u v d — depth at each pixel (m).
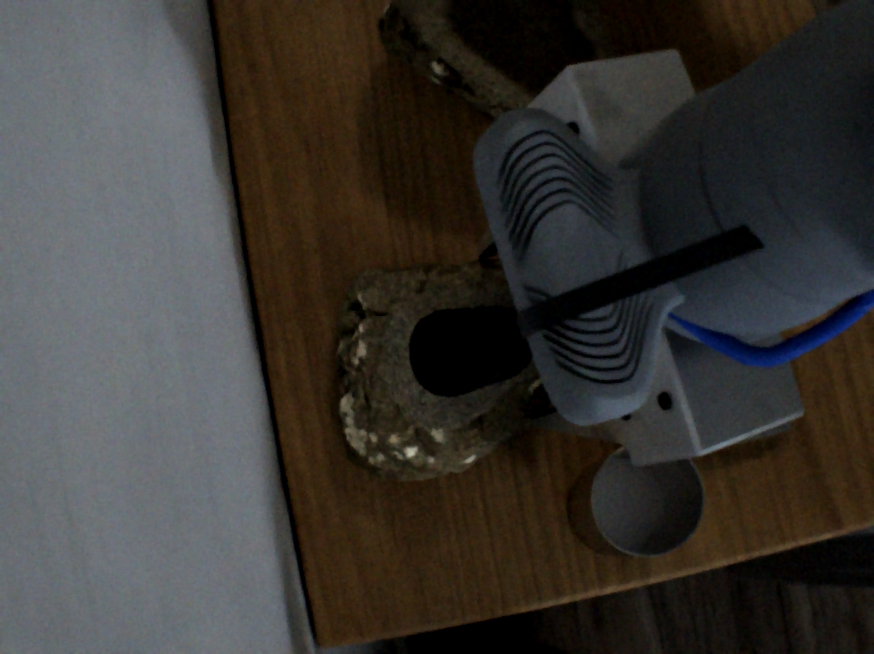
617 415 0.296
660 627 1.270
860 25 0.235
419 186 0.541
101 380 0.229
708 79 0.553
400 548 0.506
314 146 0.545
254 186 0.541
